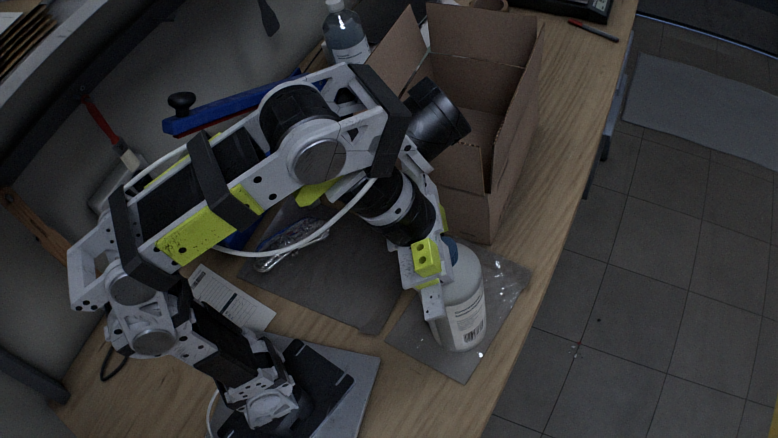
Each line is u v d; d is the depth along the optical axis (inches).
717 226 68.38
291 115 14.53
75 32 28.72
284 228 37.63
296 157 14.78
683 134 79.23
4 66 16.86
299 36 49.58
